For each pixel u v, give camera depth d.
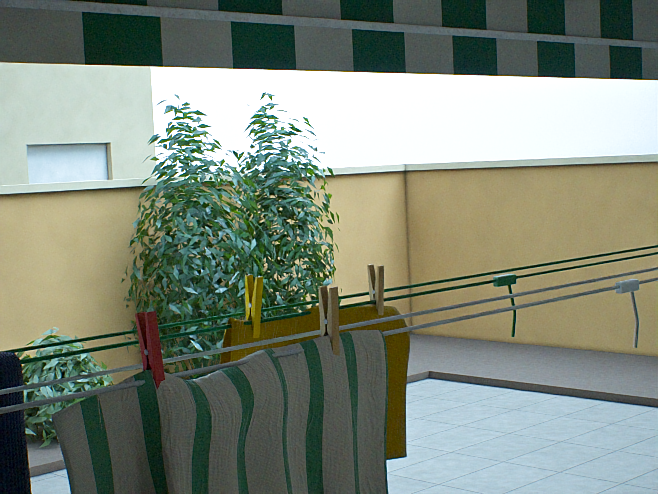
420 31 1.912
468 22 2.012
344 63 1.788
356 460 1.190
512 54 2.082
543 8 2.164
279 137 9.890
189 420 1.026
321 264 9.837
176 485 1.014
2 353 1.125
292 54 1.712
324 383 1.159
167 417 1.016
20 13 1.403
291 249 10.088
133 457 1.023
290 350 1.140
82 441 0.978
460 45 1.981
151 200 9.349
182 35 1.572
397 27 1.873
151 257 8.994
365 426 1.208
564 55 2.194
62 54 1.444
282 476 1.096
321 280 9.865
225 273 9.534
